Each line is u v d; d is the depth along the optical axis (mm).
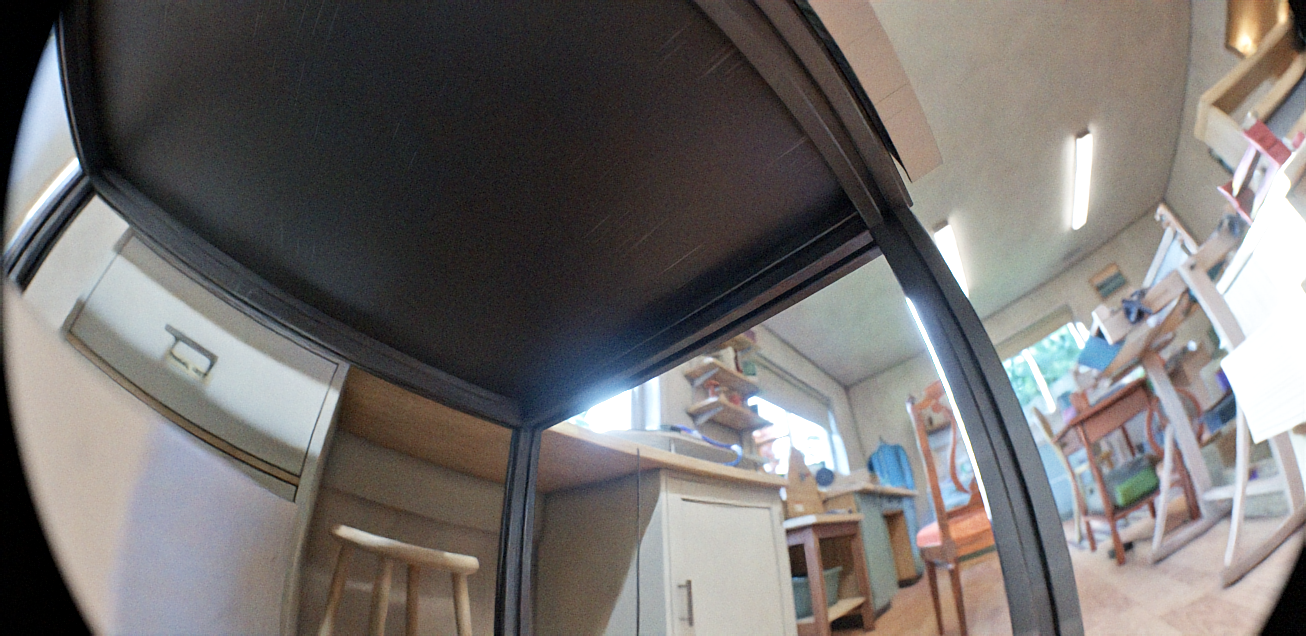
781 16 152
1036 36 1331
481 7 162
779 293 312
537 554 1041
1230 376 152
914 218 236
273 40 133
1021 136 1879
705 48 195
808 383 3607
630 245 312
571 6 170
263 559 93
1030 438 130
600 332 403
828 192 277
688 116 229
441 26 166
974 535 816
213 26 101
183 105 128
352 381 527
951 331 194
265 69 145
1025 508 120
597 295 357
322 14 135
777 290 309
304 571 503
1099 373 752
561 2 168
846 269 293
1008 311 3427
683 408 2013
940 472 3228
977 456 147
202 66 117
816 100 194
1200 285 347
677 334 364
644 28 184
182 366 231
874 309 3322
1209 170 1183
